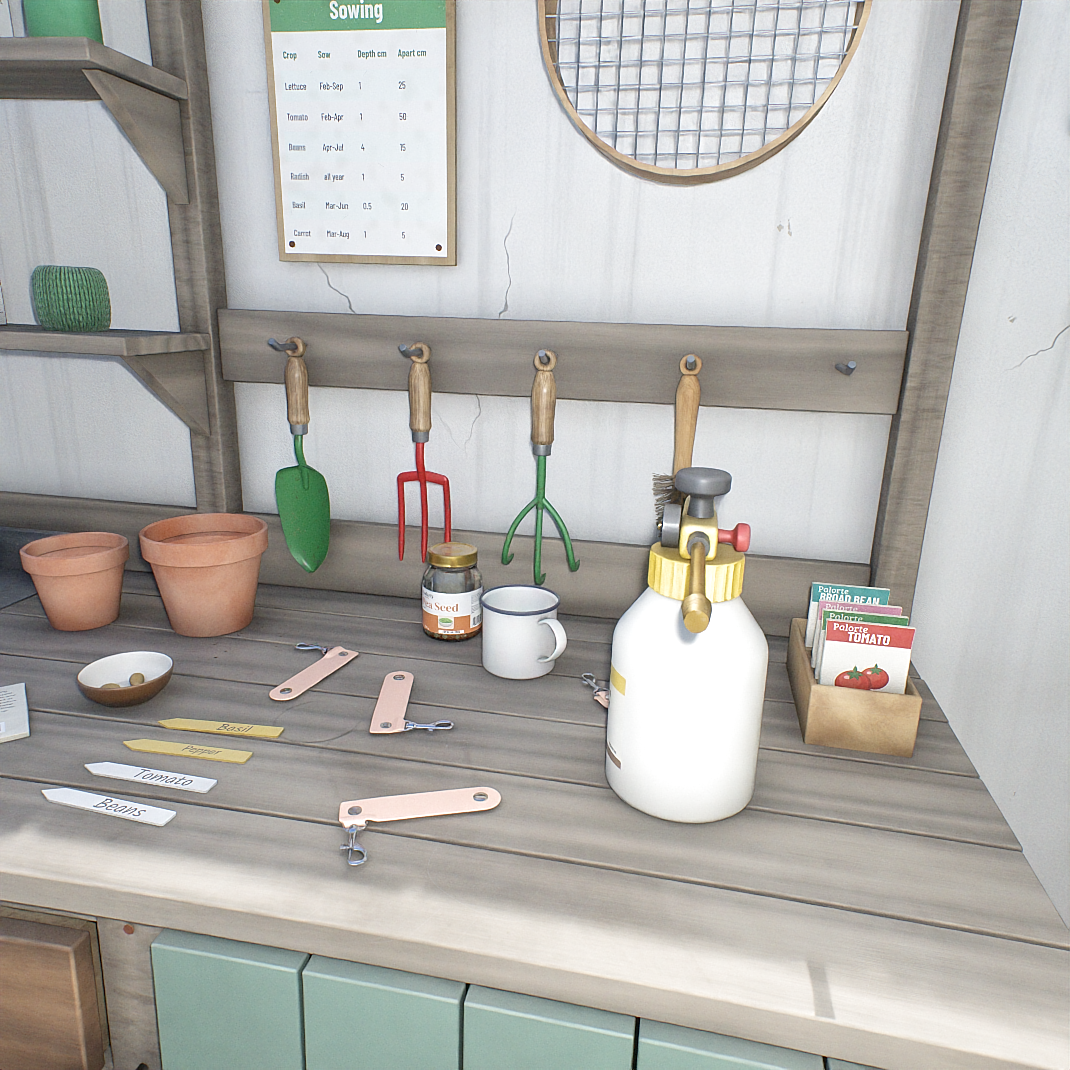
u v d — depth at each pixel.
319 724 0.769
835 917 0.547
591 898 0.556
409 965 0.523
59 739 0.735
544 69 0.918
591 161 0.932
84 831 0.613
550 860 0.592
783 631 0.999
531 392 0.978
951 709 1.015
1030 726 1.001
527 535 1.047
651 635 0.617
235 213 1.033
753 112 0.887
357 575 1.098
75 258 1.094
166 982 0.555
